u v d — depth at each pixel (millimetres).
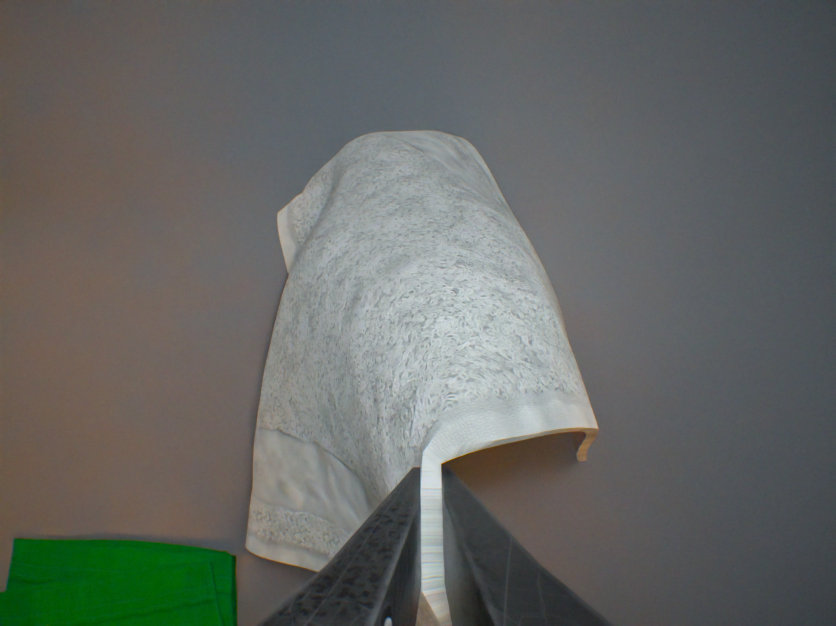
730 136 368
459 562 93
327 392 210
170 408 355
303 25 382
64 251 368
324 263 223
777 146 366
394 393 147
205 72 380
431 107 374
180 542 346
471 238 205
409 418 137
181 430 353
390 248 198
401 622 92
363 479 189
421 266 176
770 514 341
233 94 378
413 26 380
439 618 113
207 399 355
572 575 339
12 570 343
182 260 365
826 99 369
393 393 147
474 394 129
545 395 147
